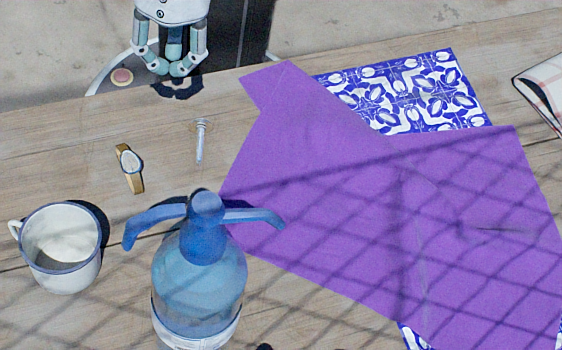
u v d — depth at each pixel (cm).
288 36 213.9
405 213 98.8
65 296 91.6
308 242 99.0
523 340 95.8
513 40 121.3
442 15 225.2
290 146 105.6
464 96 114.3
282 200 101.6
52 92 195.0
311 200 102.0
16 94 193.4
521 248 100.2
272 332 92.6
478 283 98.8
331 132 104.9
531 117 114.0
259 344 91.6
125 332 90.4
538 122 113.7
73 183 99.2
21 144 101.1
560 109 112.9
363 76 113.8
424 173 106.3
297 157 105.1
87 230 92.6
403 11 224.0
